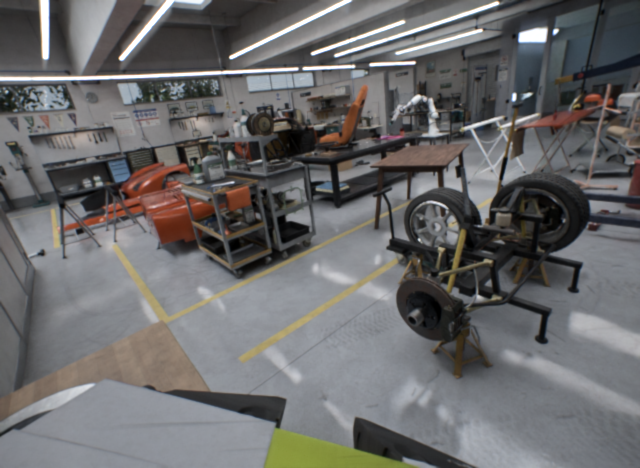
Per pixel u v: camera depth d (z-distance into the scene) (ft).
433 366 5.739
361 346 6.456
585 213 7.155
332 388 5.585
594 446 4.259
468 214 6.299
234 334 7.357
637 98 13.222
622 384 5.013
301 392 5.592
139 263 12.138
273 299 8.537
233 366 6.402
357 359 6.142
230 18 31.666
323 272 9.563
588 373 5.237
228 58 35.883
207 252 10.934
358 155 15.448
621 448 4.219
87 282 11.149
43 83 27.033
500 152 22.308
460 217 7.881
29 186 27.661
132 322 8.387
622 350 5.588
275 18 28.211
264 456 0.196
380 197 11.691
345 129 15.488
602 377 5.149
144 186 23.375
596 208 11.256
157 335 2.861
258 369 6.238
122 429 0.193
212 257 10.673
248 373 6.173
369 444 0.323
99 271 11.931
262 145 9.299
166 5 16.202
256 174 9.948
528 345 5.907
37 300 10.374
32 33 26.157
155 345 2.731
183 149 33.099
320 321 7.393
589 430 4.441
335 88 30.295
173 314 8.486
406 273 8.460
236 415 0.232
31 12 25.111
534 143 23.667
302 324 7.375
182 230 12.067
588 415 4.624
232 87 37.408
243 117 9.929
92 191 30.598
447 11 30.720
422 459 0.252
